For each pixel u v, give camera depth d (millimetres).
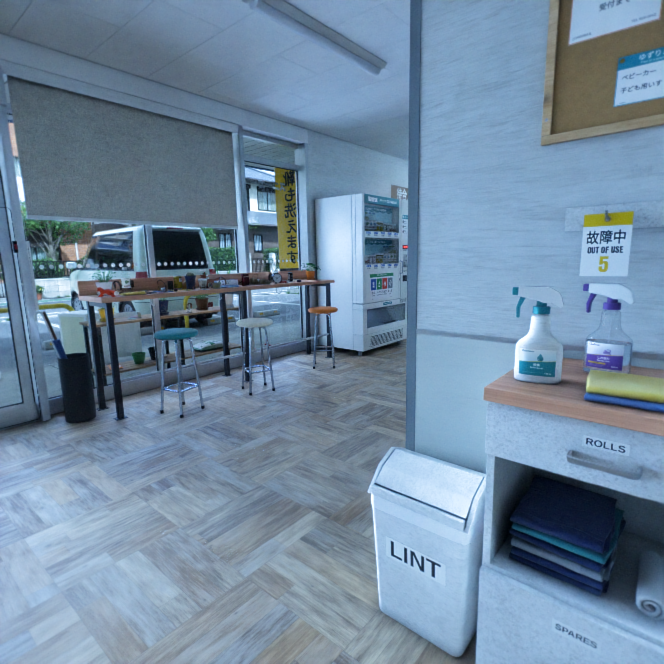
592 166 1055
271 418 3064
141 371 4460
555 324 1162
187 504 2005
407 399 1508
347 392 3619
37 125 2965
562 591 913
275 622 1344
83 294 3179
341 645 1260
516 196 1179
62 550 1704
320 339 5267
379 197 4797
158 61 3143
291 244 5512
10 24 2627
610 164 1031
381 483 1297
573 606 889
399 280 5295
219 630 1320
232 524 1846
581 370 1018
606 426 784
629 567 979
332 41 2835
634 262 1028
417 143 1344
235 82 3539
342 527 1809
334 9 2533
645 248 1010
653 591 847
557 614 894
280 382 3954
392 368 4366
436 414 1442
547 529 941
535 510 1007
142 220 3578
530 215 1163
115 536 1783
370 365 4506
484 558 1007
